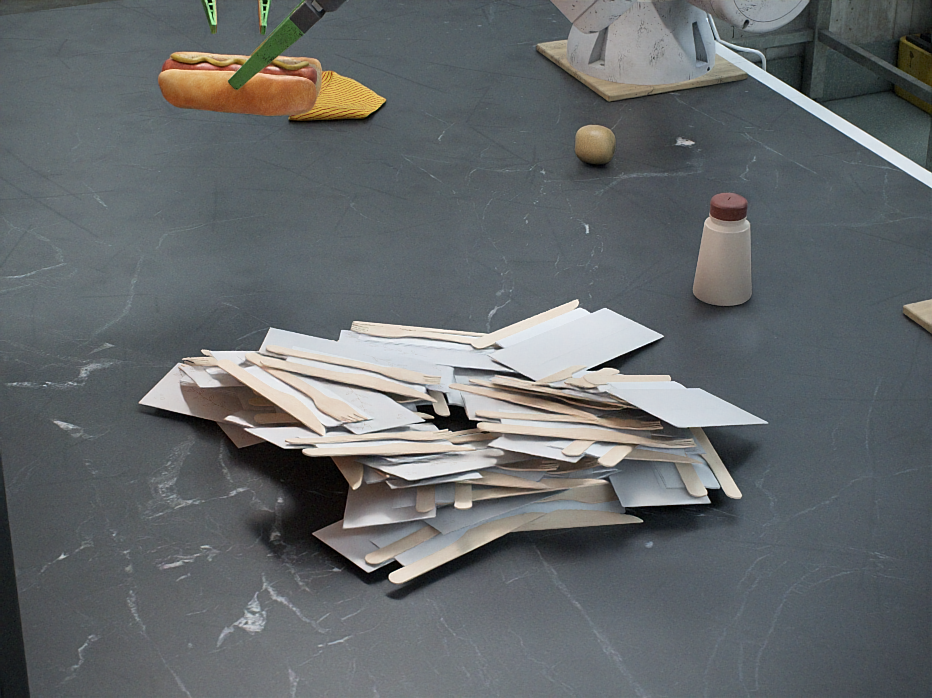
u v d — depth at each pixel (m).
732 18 2.403
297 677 1.537
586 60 2.643
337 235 2.231
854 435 1.862
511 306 2.084
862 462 1.820
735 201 2.056
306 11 1.769
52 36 2.789
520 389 1.833
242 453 1.823
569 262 2.176
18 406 1.893
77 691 1.519
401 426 1.797
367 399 1.805
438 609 1.616
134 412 1.886
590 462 1.724
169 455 1.819
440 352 1.953
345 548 1.673
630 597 1.633
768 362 1.983
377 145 2.457
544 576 1.658
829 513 1.745
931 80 4.414
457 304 2.087
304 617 1.605
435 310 2.074
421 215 2.279
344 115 2.521
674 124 2.527
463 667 1.550
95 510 1.738
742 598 1.633
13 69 2.675
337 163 2.407
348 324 2.045
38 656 1.556
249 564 1.669
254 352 1.887
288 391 1.790
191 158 2.417
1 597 1.034
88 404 1.898
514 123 2.524
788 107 2.581
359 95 2.579
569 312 2.045
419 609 1.616
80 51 2.737
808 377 1.957
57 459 1.811
